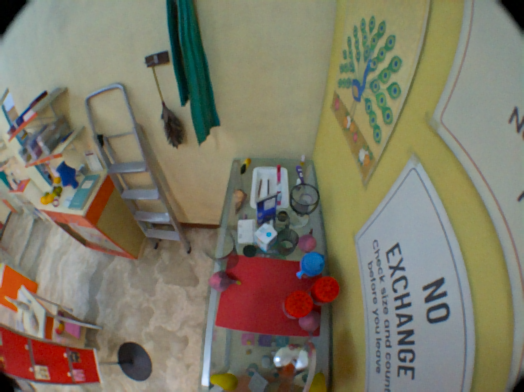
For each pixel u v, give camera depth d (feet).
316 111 2.784
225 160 3.747
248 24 1.733
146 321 4.250
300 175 3.127
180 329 4.237
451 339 0.369
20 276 2.927
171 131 2.851
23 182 3.921
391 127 0.988
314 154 3.367
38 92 1.632
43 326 1.597
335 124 2.152
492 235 0.319
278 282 2.182
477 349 0.216
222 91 2.572
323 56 2.040
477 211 0.405
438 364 0.368
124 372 3.078
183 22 1.434
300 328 1.846
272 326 1.871
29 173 3.877
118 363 2.745
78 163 3.686
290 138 3.260
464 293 0.394
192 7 1.439
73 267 4.899
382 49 0.871
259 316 1.942
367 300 1.196
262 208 2.365
